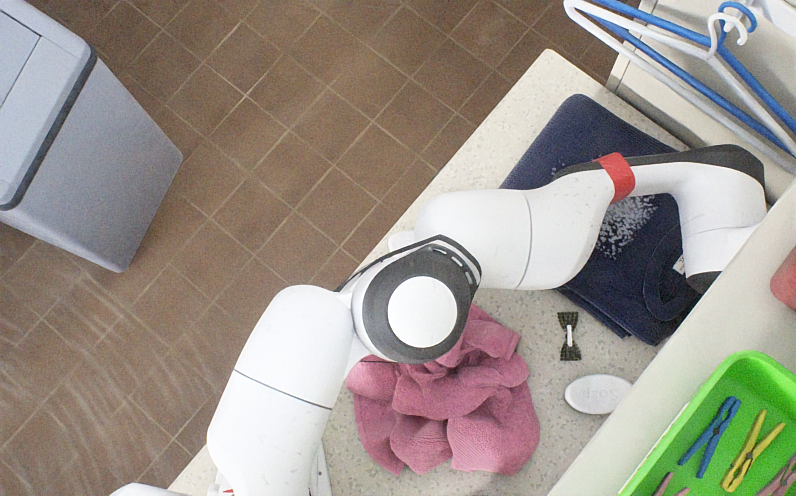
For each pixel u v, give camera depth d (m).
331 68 2.333
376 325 0.843
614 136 1.267
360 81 2.319
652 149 1.261
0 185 1.593
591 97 1.338
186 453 2.118
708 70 1.122
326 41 2.353
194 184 2.279
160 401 2.152
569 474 0.712
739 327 0.731
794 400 0.670
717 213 0.997
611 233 1.233
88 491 2.111
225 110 2.323
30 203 1.690
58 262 2.251
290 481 0.866
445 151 2.259
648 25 1.133
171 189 2.280
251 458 0.852
